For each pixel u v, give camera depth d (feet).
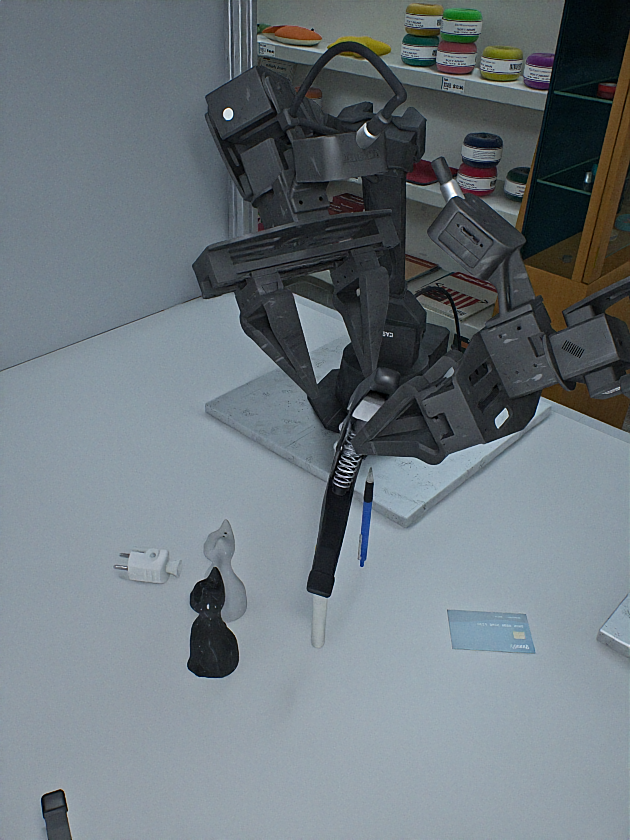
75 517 3.125
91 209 4.084
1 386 3.935
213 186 4.643
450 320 7.220
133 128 4.080
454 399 1.401
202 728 2.348
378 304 1.826
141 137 4.138
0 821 2.090
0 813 2.108
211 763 2.253
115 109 3.958
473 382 1.569
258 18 8.634
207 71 4.285
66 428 3.645
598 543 3.109
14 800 2.140
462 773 2.256
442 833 2.106
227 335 4.489
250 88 1.786
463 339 8.068
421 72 6.805
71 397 3.872
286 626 2.692
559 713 2.438
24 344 4.106
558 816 2.158
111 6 3.726
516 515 3.235
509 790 2.217
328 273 8.062
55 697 2.420
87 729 2.331
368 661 2.579
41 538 3.015
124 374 4.078
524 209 6.333
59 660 2.537
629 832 2.128
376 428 1.658
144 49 3.946
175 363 4.195
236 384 4.035
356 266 1.822
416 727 2.377
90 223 4.114
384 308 1.836
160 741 2.306
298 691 2.471
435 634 2.686
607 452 3.642
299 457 3.430
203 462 3.463
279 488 3.328
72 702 2.407
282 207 1.742
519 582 2.911
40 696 2.421
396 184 2.984
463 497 3.322
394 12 7.468
